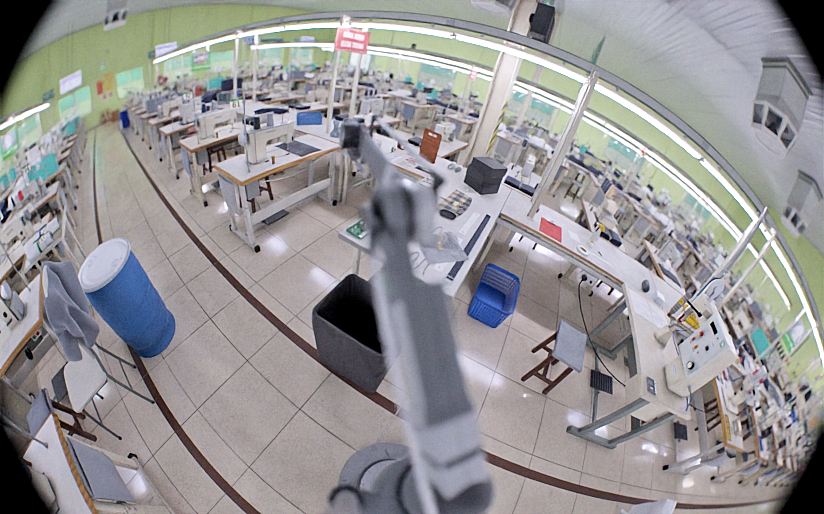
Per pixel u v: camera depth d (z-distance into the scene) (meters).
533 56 1.539
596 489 1.084
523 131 8.532
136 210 2.022
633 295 1.623
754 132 1.129
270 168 1.831
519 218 2.095
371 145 0.705
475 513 0.306
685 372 0.859
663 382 1.010
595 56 3.656
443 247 1.442
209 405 1.100
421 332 0.406
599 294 2.843
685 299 1.005
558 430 1.470
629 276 1.900
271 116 1.615
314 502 0.907
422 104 5.759
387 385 1.560
